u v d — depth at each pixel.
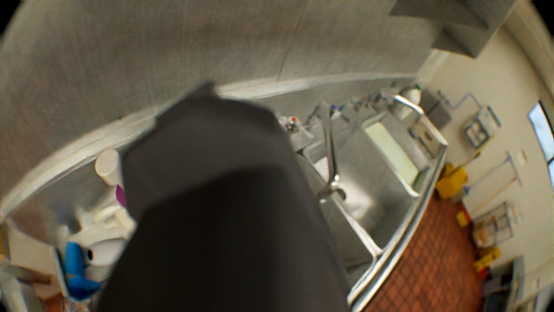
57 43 0.089
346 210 0.679
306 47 0.439
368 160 0.993
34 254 0.222
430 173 1.006
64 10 0.061
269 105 0.521
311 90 0.580
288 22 0.339
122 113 0.279
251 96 0.445
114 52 0.182
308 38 0.413
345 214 0.667
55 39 0.081
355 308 0.460
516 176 1.243
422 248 1.736
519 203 1.215
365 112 1.083
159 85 0.294
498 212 1.647
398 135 1.187
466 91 1.734
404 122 1.223
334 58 0.547
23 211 0.137
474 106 1.705
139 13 0.162
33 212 0.171
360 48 0.568
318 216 0.051
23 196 0.135
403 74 1.081
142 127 0.319
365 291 0.508
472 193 2.110
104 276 0.333
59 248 0.291
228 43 0.313
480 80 1.447
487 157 1.736
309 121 0.629
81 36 0.118
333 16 0.378
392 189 0.925
